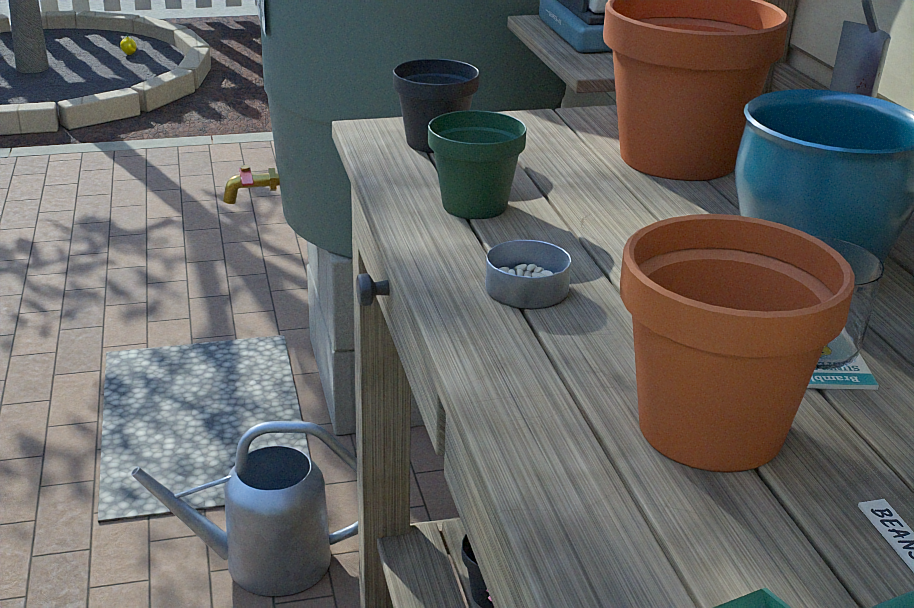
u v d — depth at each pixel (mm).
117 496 2092
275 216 3221
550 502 761
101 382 2440
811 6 1386
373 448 1580
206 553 1972
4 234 3073
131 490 2109
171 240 3066
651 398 793
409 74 1349
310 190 2074
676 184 1258
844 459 812
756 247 839
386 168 1277
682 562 711
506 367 910
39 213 3199
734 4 1311
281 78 2003
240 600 1873
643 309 748
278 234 3117
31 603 1851
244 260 2972
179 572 1927
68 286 2820
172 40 4630
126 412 2333
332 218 2070
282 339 2609
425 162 1296
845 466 804
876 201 961
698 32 1157
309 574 1888
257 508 1804
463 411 854
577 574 699
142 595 1876
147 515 2051
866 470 801
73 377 2455
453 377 895
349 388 2241
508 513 750
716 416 763
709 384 749
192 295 2796
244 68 4443
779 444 801
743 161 1020
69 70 4284
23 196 3300
